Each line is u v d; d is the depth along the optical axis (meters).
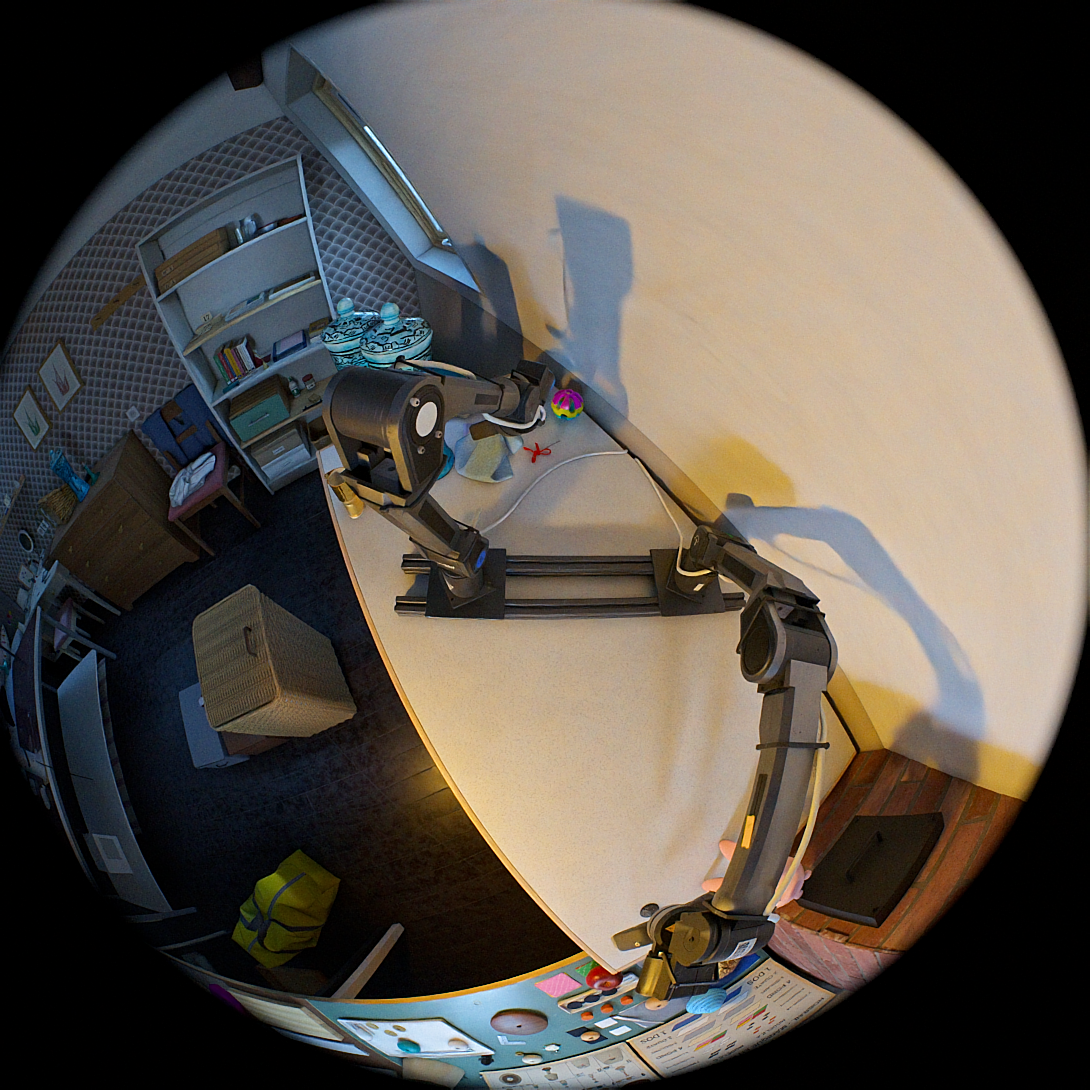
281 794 0.997
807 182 0.084
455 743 0.500
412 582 0.646
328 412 0.229
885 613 0.295
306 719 0.973
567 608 0.600
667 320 0.380
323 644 1.302
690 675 0.566
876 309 0.121
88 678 0.773
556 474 0.793
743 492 0.528
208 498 1.336
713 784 0.457
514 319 0.939
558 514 0.736
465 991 0.255
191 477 1.235
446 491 0.759
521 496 0.748
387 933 0.640
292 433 1.656
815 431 0.280
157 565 1.333
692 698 0.543
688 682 0.559
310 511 1.773
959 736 0.141
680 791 0.456
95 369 0.584
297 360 1.551
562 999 0.239
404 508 0.275
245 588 0.907
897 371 0.138
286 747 1.123
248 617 0.858
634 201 0.236
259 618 0.860
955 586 0.154
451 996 0.233
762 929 0.095
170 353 0.962
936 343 0.086
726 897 0.134
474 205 0.481
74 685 0.679
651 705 0.539
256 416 1.418
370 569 0.656
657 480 0.813
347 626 1.452
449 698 0.539
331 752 1.148
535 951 0.697
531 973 0.307
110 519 0.909
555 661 0.580
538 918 0.809
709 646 0.594
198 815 0.786
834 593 0.410
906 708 0.283
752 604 0.295
